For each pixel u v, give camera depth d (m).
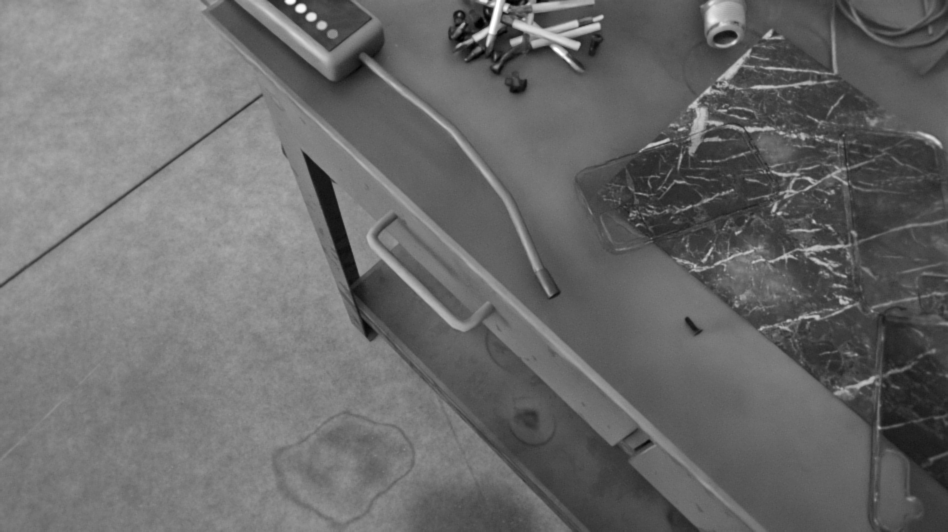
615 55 0.623
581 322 0.528
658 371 0.515
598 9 0.642
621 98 0.606
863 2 0.652
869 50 0.631
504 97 0.603
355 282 1.266
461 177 0.573
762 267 0.546
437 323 1.240
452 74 0.611
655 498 1.137
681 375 0.515
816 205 0.568
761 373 0.516
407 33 0.627
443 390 1.196
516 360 1.218
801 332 0.527
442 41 0.624
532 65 0.617
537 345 0.594
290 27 0.587
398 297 1.257
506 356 1.220
